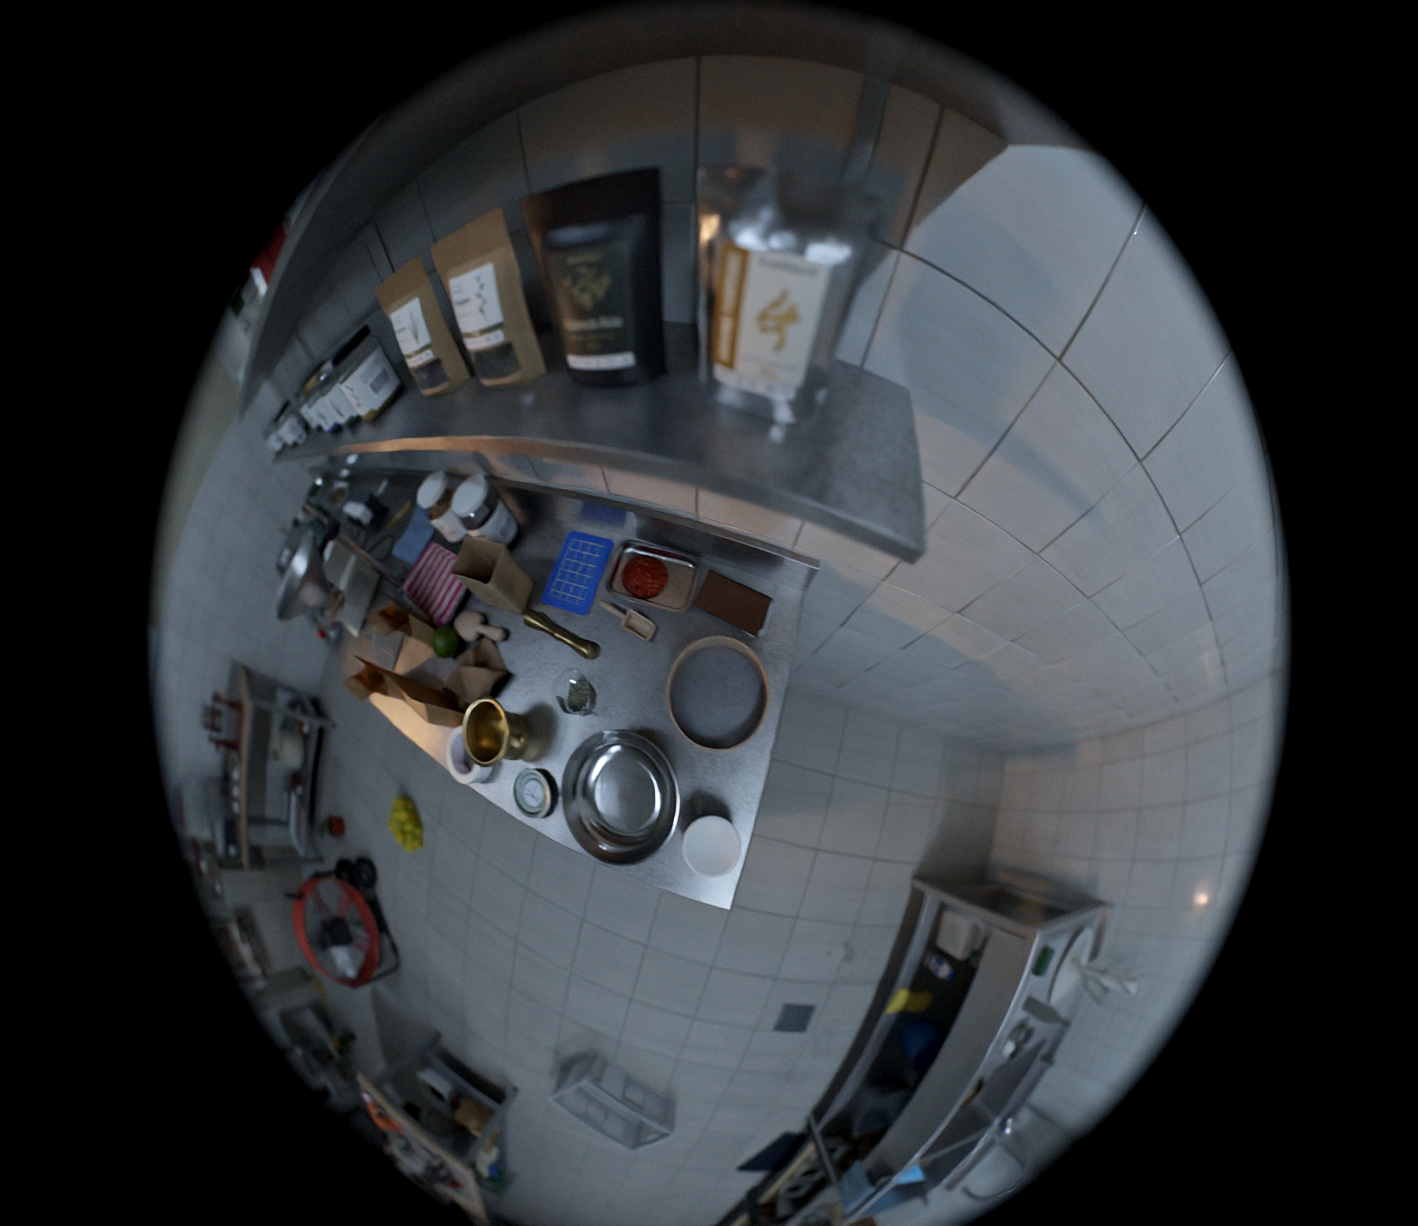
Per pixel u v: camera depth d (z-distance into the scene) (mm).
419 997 822
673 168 133
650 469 241
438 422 251
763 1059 986
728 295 166
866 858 1356
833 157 99
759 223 122
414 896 1090
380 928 911
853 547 576
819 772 1477
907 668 948
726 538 651
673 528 674
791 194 98
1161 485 122
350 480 832
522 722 609
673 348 278
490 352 215
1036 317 131
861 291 213
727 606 698
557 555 737
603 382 246
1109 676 485
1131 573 254
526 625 660
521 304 190
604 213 121
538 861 1281
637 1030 1028
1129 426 123
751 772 622
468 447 255
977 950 802
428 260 170
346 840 1074
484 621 682
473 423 246
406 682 491
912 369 264
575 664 666
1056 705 757
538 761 604
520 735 549
